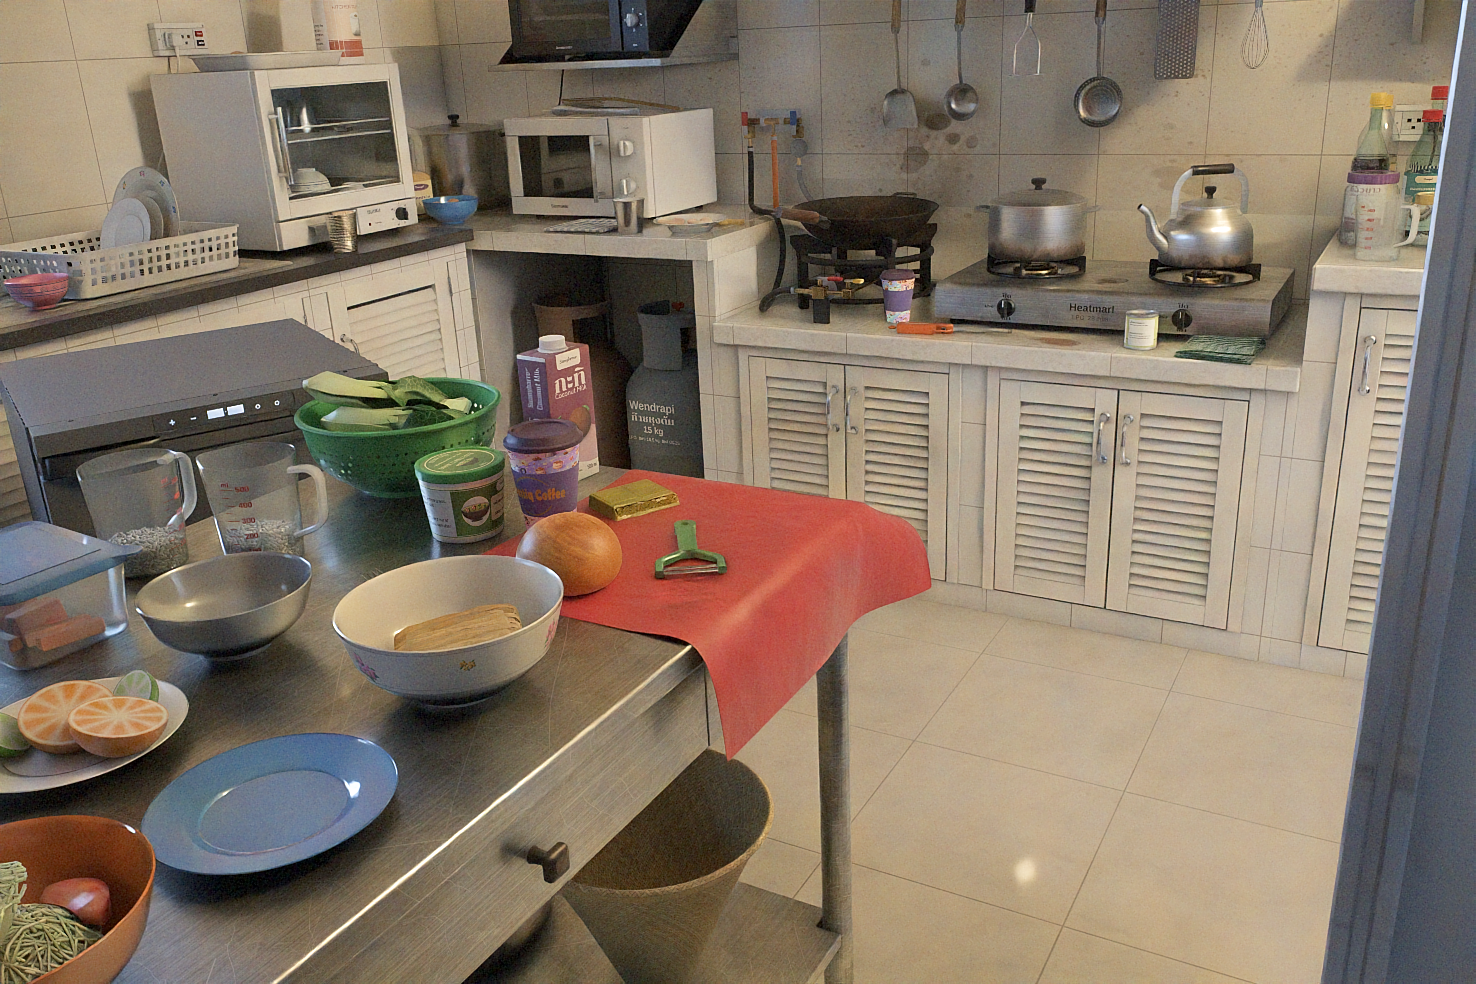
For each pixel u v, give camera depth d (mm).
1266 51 2762
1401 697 405
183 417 1677
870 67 3258
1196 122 2914
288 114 3244
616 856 1510
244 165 2905
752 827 1429
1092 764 2306
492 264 3437
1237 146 2887
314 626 1157
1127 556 2708
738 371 3057
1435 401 372
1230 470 2539
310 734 941
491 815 869
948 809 2194
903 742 2407
